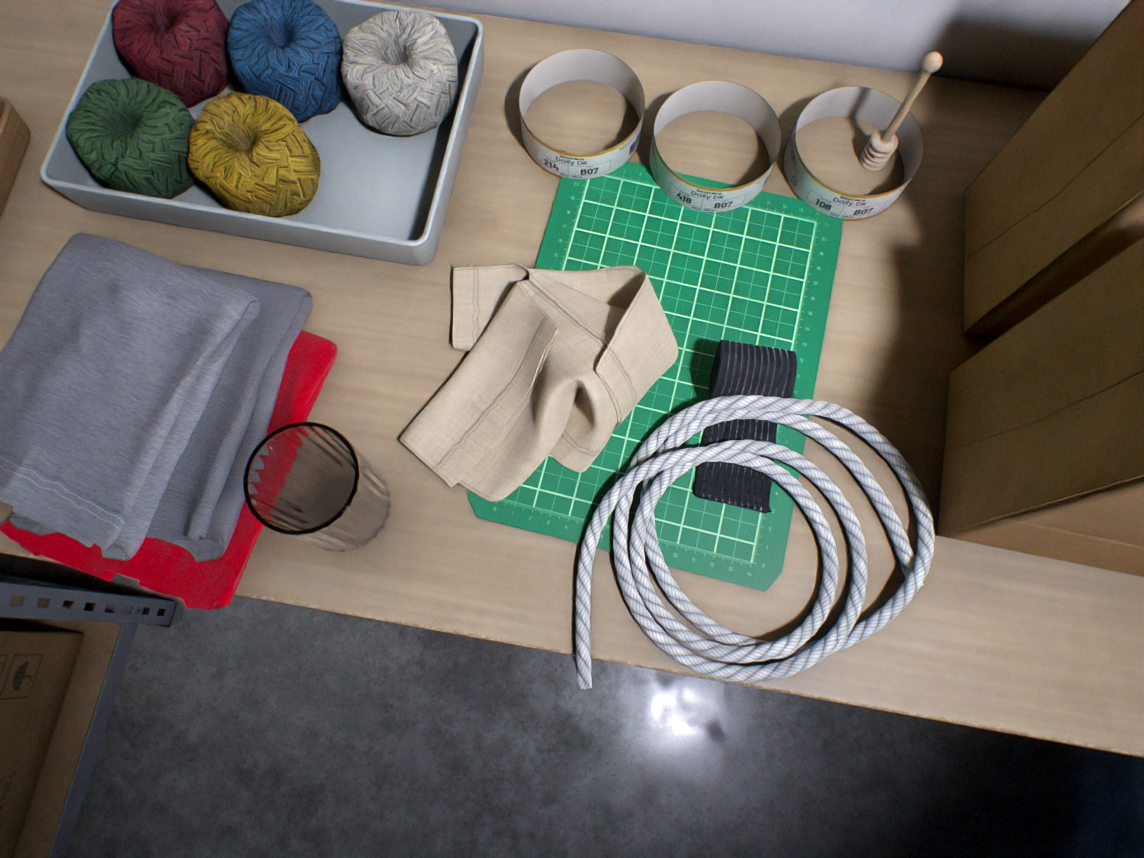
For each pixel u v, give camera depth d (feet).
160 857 4.017
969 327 1.812
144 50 1.854
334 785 4.109
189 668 4.277
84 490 1.667
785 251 1.901
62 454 1.681
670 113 1.983
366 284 1.890
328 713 4.209
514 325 1.774
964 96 2.035
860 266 1.899
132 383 1.721
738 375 1.671
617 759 4.140
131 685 4.253
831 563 1.665
